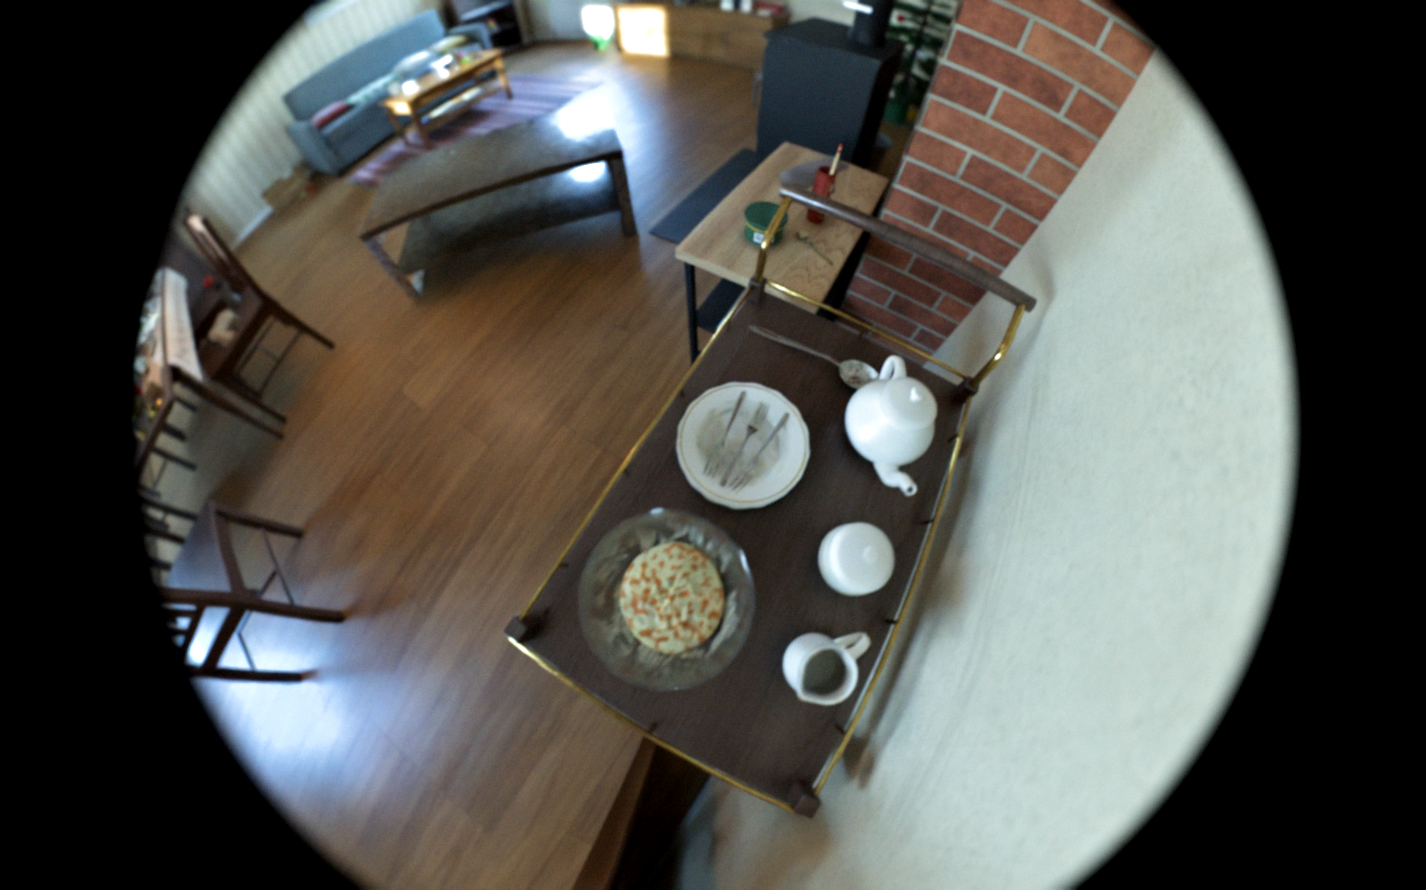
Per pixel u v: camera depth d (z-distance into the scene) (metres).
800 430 0.537
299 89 1.694
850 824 0.323
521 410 1.353
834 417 0.586
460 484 1.229
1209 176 0.182
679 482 0.538
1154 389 0.245
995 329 0.714
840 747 0.367
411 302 1.587
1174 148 0.237
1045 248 0.591
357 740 0.826
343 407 1.346
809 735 0.404
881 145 1.910
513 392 1.384
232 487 1.155
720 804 0.705
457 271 1.666
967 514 0.513
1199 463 0.173
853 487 0.539
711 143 2.155
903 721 0.378
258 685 0.822
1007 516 0.413
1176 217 0.240
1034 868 0.120
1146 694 0.138
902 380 0.471
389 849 0.662
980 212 0.713
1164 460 0.210
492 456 1.276
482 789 0.824
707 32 2.632
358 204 2.026
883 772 0.345
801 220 0.874
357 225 1.909
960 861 0.175
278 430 1.290
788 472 0.511
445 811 0.772
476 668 0.985
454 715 0.916
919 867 0.201
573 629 0.453
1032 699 0.232
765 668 0.439
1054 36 0.349
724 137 2.194
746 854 0.453
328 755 0.775
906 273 0.960
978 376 0.547
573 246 1.723
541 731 0.923
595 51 3.155
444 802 0.786
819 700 0.342
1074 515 0.299
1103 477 0.279
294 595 1.006
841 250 0.832
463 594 1.078
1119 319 0.325
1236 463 0.138
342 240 1.852
